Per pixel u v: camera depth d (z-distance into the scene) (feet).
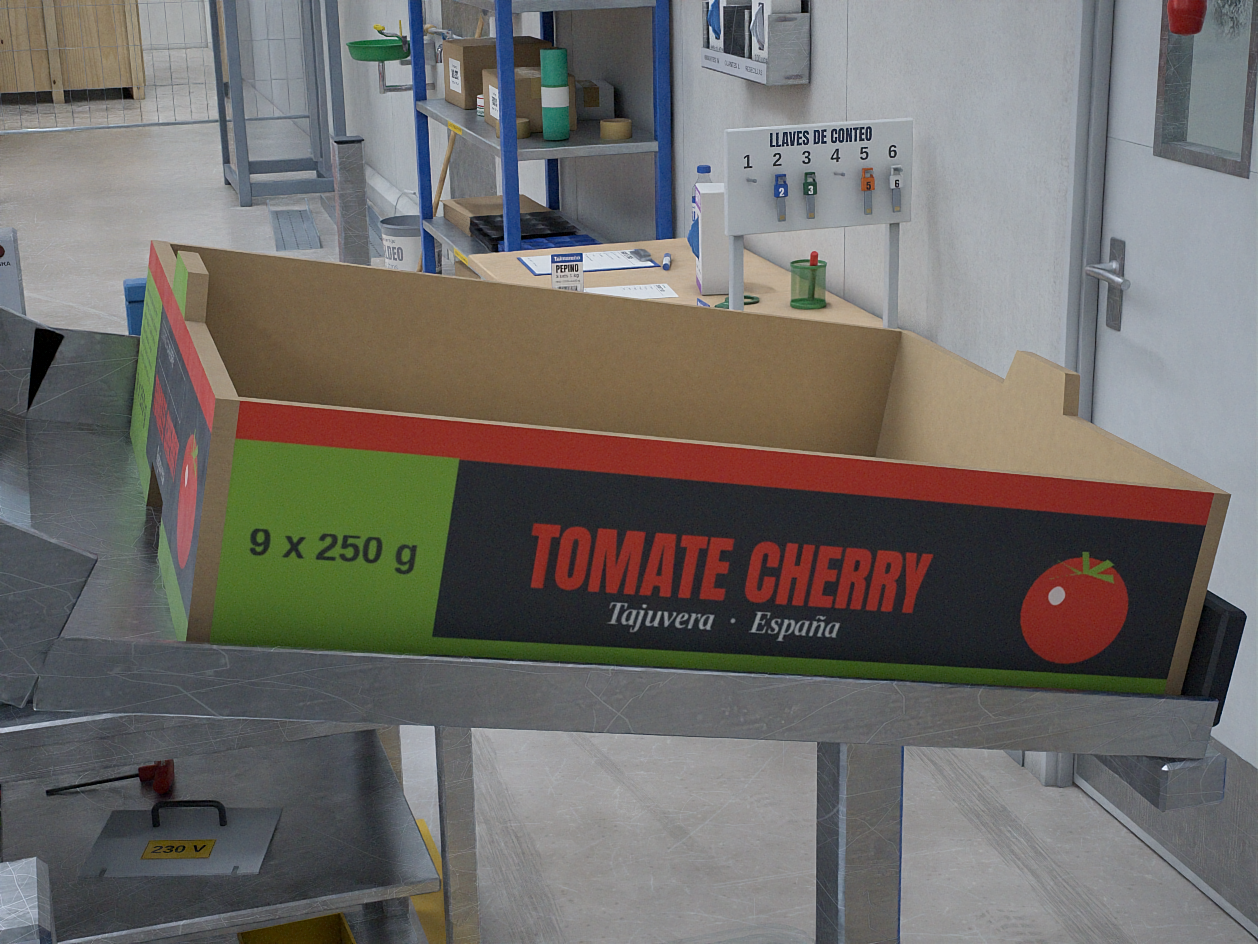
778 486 2.363
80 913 7.995
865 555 2.426
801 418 3.427
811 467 2.368
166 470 2.541
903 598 2.459
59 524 2.609
